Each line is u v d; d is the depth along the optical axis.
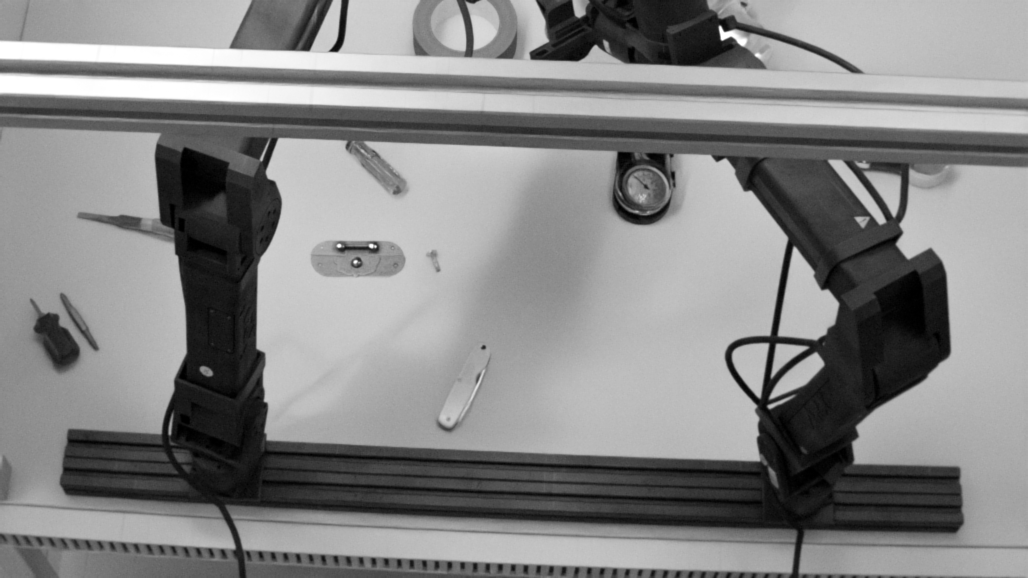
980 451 1.751
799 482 1.631
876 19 2.022
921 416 1.772
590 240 1.882
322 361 1.815
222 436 1.620
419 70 1.078
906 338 1.349
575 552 1.710
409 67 1.079
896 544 1.705
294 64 1.081
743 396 1.788
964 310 1.832
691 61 1.478
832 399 1.449
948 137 1.056
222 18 2.036
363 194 1.915
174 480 1.724
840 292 1.346
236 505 1.736
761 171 1.392
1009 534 1.705
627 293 1.849
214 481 1.678
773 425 1.576
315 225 1.896
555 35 1.572
